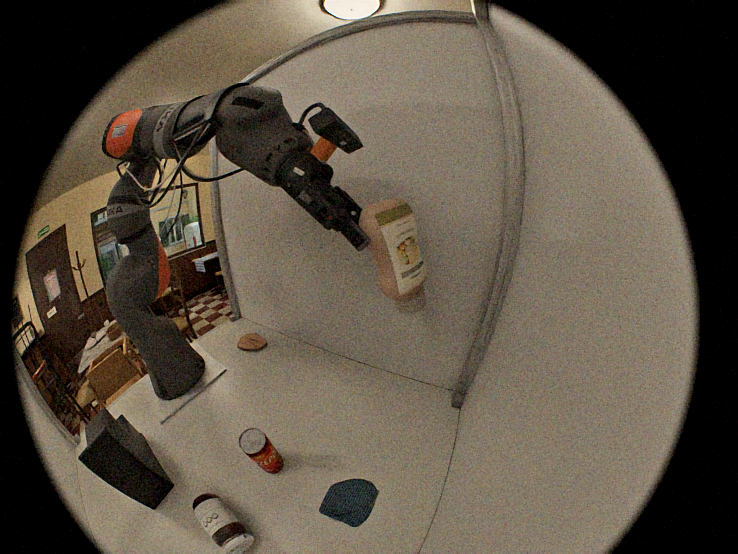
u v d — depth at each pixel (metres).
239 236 0.634
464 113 0.197
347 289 0.522
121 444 0.128
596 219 0.057
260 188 0.490
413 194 0.337
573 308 0.100
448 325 0.434
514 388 0.190
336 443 0.392
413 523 0.227
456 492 0.214
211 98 0.105
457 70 0.133
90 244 0.896
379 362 0.591
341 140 0.199
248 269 0.692
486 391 0.298
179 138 0.136
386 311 0.498
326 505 0.255
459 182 0.284
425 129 0.252
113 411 0.291
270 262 0.614
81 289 0.902
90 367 0.389
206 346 0.679
